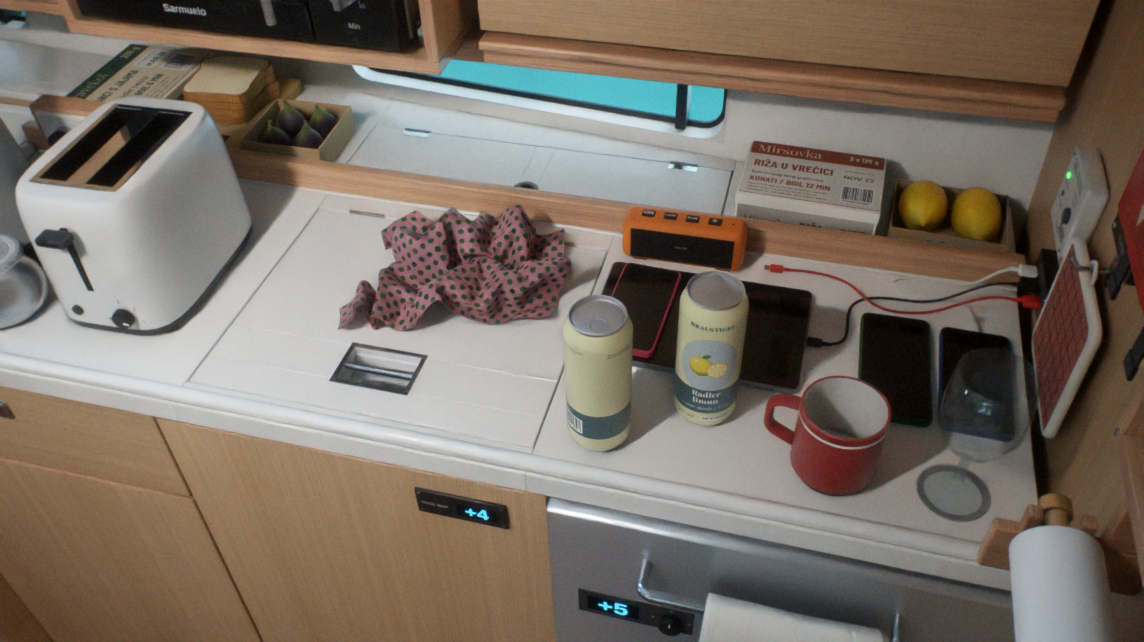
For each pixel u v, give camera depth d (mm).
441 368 1078
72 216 1018
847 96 1148
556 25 1181
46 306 1174
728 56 1165
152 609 1454
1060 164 1131
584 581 1050
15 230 1194
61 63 1616
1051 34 1036
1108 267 904
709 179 1321
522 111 1440
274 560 1240
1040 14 1026
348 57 1185
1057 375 930
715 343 912
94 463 1195
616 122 1398
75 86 1559
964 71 1087
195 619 1438
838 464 891
